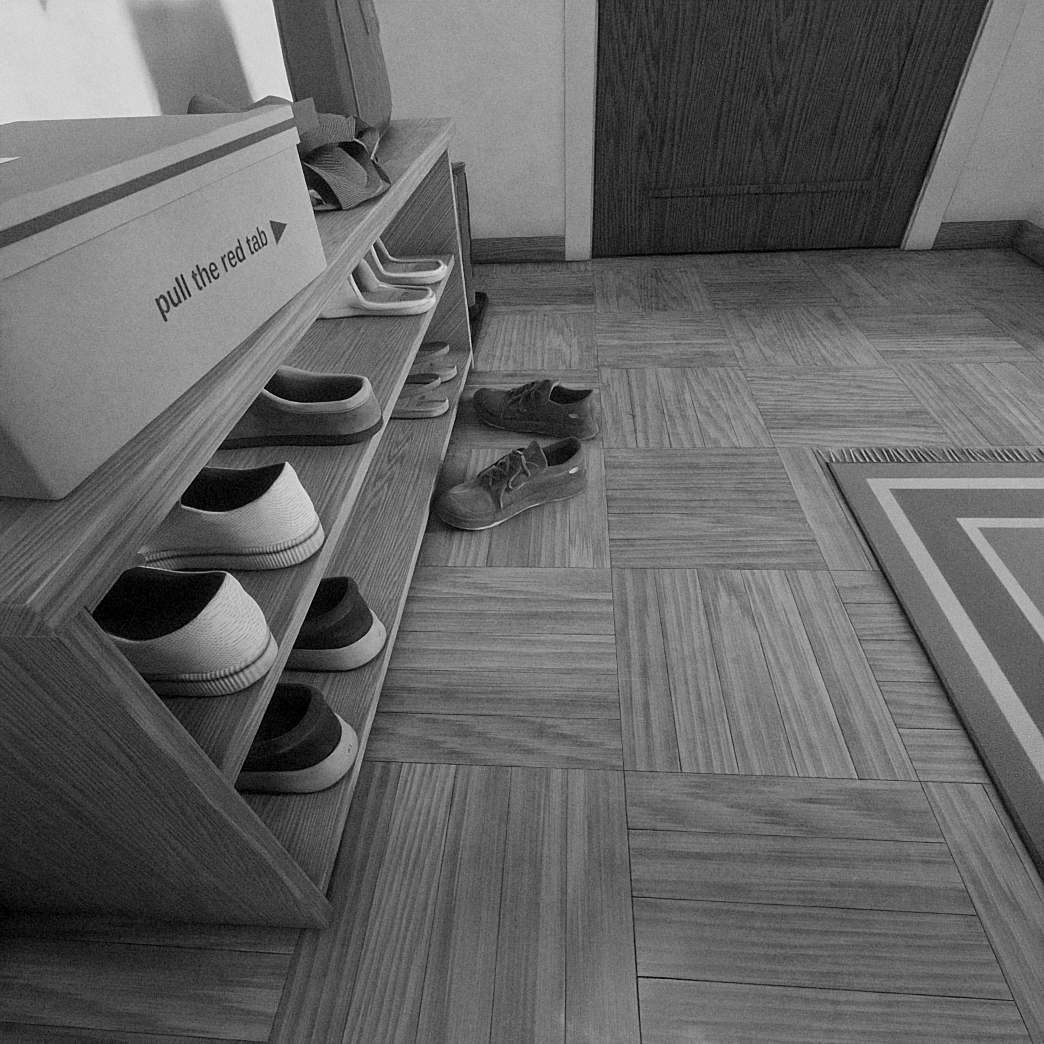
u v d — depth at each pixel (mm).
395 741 675
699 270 1696
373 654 692
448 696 715
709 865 565
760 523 910
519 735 673
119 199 281
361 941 534
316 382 698
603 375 1275
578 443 945
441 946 528
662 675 721
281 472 502
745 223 1720
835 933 521
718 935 524
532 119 1582
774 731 661
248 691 444
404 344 869
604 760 647
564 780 633
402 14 1455
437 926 540
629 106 1552
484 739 672
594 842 586
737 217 1711
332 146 621
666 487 986
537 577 851
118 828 402
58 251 254
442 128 945
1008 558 825
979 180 1611
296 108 416
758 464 1019
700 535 897
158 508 294
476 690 719
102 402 285
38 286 251
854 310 1449
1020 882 542
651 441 1085
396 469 979
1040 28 1400
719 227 1731
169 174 309
